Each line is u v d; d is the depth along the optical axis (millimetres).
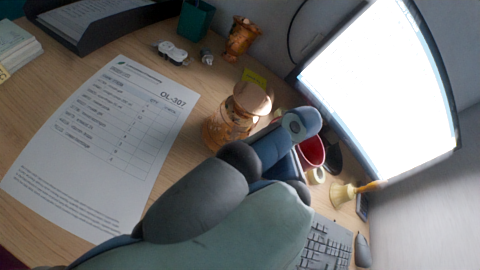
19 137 73
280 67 470
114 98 180
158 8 262
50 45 120
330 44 234
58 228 80
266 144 53
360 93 270
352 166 538
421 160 288
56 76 123
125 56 214
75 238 88
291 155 69
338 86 282
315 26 333
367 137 326
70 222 92
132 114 191
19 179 64
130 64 215
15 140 69
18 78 78
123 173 155
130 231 131
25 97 85
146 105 210
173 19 335
